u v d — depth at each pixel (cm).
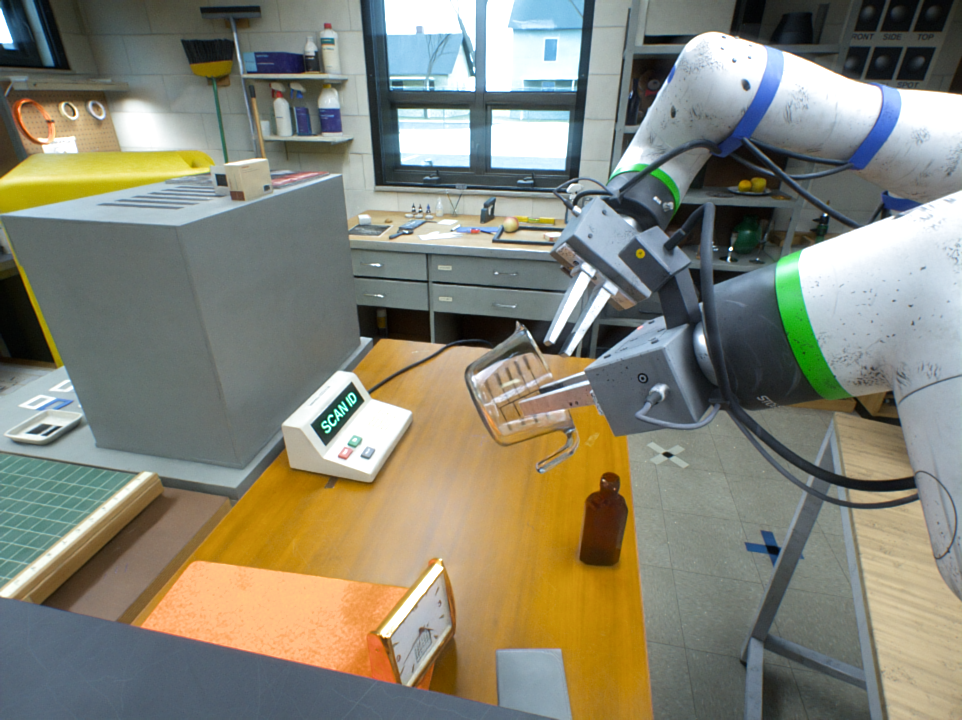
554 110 288.5
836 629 165.5
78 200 92.0
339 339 131.3
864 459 101.4
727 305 35.2
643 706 59.7
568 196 284.3
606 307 277.0
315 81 285.8
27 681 34.5
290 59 267.5
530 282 242.4
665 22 212.5
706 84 58.6
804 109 59.1
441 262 246.8
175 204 89.3
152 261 79.2
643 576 183.3
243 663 35.7
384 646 53.3
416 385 125.0
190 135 314.9
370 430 102.3
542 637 67.2
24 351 270.6
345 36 272.4
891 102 59.1
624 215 67.0
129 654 36.2
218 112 297.5
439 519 85.7
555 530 83.7
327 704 33.4
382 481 94.0
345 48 275.1
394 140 313.2
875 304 28.4
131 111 315.6
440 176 314.5
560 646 66.1
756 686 135.9
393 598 71.9
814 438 257.8
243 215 89.4
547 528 84.1
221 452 95.6
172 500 89.3
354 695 33.9
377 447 98.3
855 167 62.7
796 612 170.9
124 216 80.5
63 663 35.6
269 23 277.1
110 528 79.4
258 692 34.0
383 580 74.9
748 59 57.8
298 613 69.8
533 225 278.3
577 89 262.9
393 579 75.1
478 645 66.2
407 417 108.0
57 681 34.6
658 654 157.7
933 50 226.8
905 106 59.2
